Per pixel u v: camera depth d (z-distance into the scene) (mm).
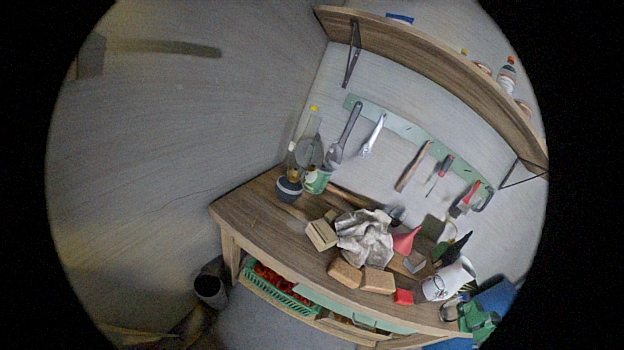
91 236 99
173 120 202
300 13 276
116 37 51
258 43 256
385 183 624
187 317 519
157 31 92
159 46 110
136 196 185
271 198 506
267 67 329
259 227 389
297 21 291
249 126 409
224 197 433
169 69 146
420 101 434
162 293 312
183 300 455
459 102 347
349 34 366
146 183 199
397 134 529
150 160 192
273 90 409
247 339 548
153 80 134
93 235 103
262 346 533
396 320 235
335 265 321
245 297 788
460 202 425
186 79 182
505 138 240
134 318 183
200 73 197
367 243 412
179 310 442
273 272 779
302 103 627
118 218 154
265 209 453
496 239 356
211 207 383
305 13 288
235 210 408
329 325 579
